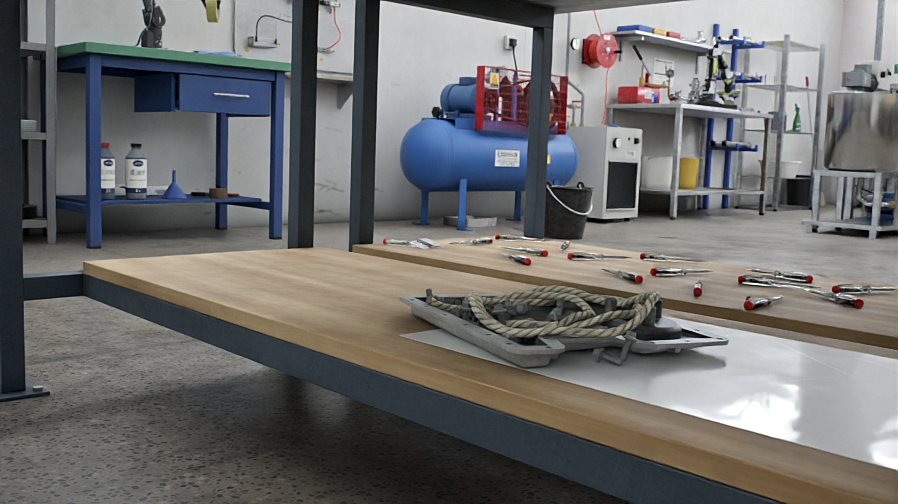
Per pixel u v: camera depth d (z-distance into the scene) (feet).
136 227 13.608
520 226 17.021
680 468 2.195
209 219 14.465
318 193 15.921
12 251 4.715
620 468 2.329
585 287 4.817
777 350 3.291
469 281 4.768
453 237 14.418
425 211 16.581
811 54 29.082
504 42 18.810
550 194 14.648
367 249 6.198
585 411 2.433
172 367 5.539
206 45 14.100
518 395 2.585
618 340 3.099
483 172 15.998
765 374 2.913
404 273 4.980
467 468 3.978
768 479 2.023
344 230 14.923
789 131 25.365
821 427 2.344
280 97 12.921
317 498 3.573
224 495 3.562
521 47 19.236
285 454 4.067
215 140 14.391
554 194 14.610
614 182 18.818
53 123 11.380
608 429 2.352
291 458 4.018
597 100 21.294
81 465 3.815
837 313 4.166
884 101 17.266
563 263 5.697
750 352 3.241
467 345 3.195
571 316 3.240
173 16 13.660
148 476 3.727
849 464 2.066
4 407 4.576
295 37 5.906
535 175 7.659
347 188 16.362
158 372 5.406
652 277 5.189
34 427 4.284
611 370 2.899
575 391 2.635
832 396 2.662
